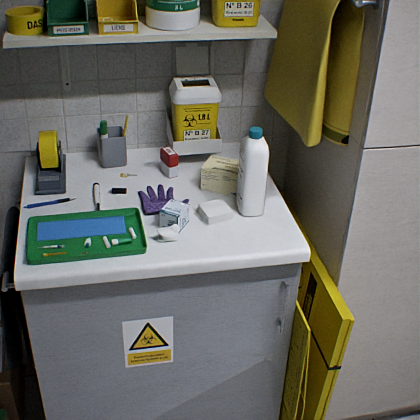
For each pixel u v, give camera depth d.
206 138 1.809
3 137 1.816
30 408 2.163
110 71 1.774
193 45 1.762
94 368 1.629
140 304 1.538
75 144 1.877
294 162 1.980
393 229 1.628
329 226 1.725
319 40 1.429
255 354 1.726
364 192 1.540
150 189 1.712
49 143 1.703
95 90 1.796
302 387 1.727
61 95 1.784
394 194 1.563
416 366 1.980
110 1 1.653
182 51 1.760
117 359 1.628
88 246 1.479
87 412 1.720
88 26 1.524
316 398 1.773
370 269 1.692
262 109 1.942
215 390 1.777
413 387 2.041
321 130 1.545
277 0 1.759
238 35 1.605
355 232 1.606
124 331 1.577
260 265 1.508
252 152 1.520
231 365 1.731
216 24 1.633
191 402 1.785
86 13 1.522
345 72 1.474
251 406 1.851
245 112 1.936
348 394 1.985
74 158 1.861
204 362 1.702
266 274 1.569
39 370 1.594
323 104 1.503
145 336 1.602
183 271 1.469
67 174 1.780
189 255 1.480
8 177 1.891
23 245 1.489
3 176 1.885
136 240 1.518
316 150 1.776
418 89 1.407
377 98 1.399
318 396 1.758
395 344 1.894
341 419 2.140
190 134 1.791
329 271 1.752
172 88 1.754
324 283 1.702
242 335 1.673
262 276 1.570
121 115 1.856
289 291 1.563
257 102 1.925
